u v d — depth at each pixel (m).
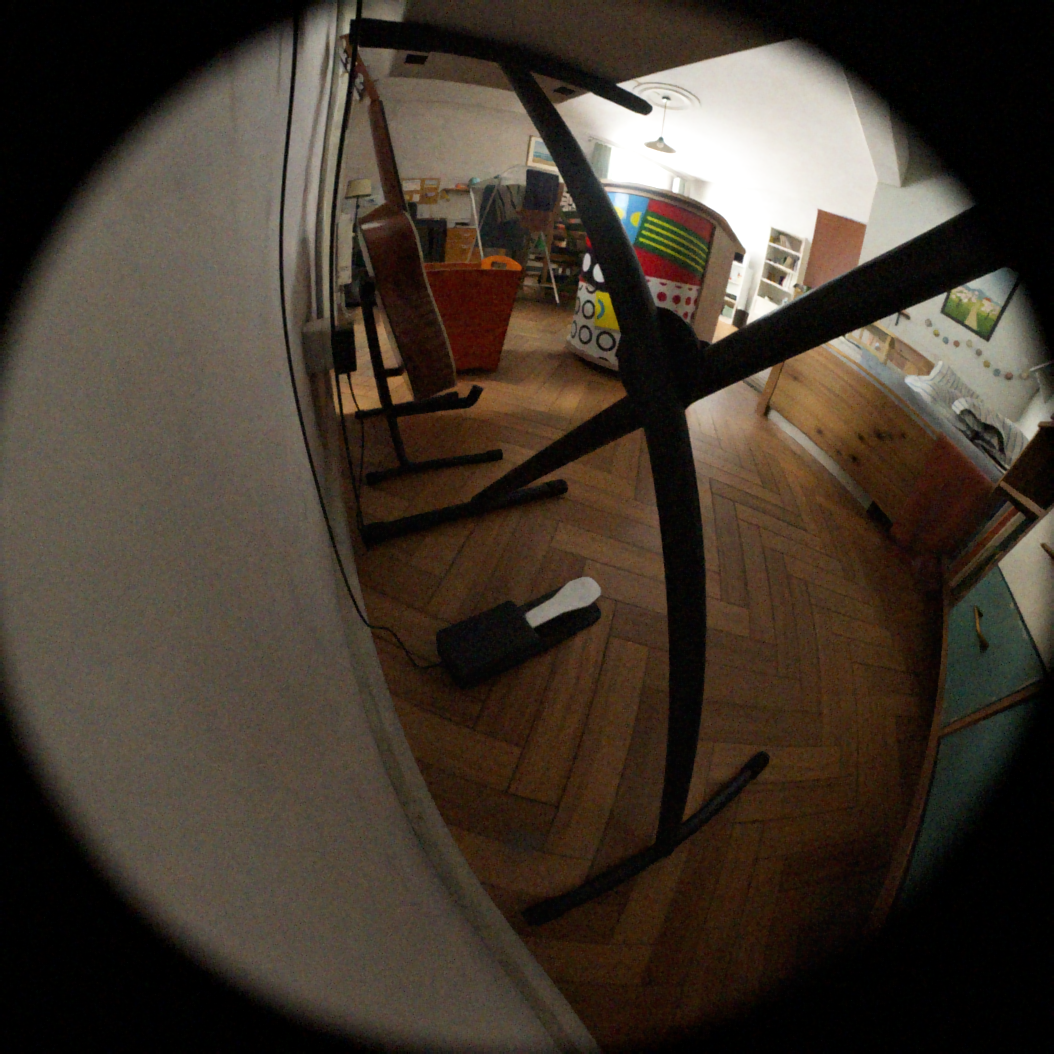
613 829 0.282
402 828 0.169
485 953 0.096
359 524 0.582
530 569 0.558
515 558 0.571
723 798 0.281
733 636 0.492
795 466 0.971
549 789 0.323
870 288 0.058
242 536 0.119
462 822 0.282
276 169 0.110
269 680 0.102
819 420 0.994
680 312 0.991
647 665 0.453
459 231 2.948
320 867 0.053
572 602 0.472
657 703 0.411
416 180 2.519
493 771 0.335
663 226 0.762
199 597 0.070
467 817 0.288
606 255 0.156
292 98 0.064
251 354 0.150
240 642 0.089
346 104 0.073
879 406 0.706
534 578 0.547
